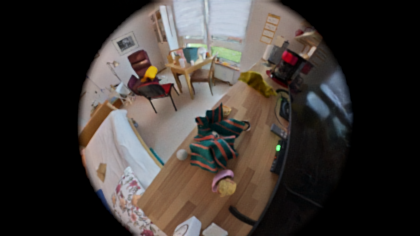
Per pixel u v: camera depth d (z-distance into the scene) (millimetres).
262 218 131
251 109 418
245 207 205
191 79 1402
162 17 776
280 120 398
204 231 148
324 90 136
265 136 347
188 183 244
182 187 234
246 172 273
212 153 246
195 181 250
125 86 1428
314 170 99
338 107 79
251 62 1247
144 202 177
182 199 212
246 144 327
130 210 192
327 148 89
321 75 151
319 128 134
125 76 1408
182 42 1600
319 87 162
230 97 450
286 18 358
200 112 1567
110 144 500
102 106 553
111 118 629
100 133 522
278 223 84
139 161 516
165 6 596
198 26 989
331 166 63
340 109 73
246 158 299
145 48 1412
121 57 1004
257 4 381
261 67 748
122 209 177
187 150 303
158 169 628
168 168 262
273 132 353
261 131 359
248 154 307
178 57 1025
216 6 616
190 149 298
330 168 63
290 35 511
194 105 1644
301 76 316
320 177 76
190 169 270
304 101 245
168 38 1298
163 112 1530
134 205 225
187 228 121
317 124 146
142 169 474
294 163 175
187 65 1138
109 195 259
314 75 196
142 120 1411
